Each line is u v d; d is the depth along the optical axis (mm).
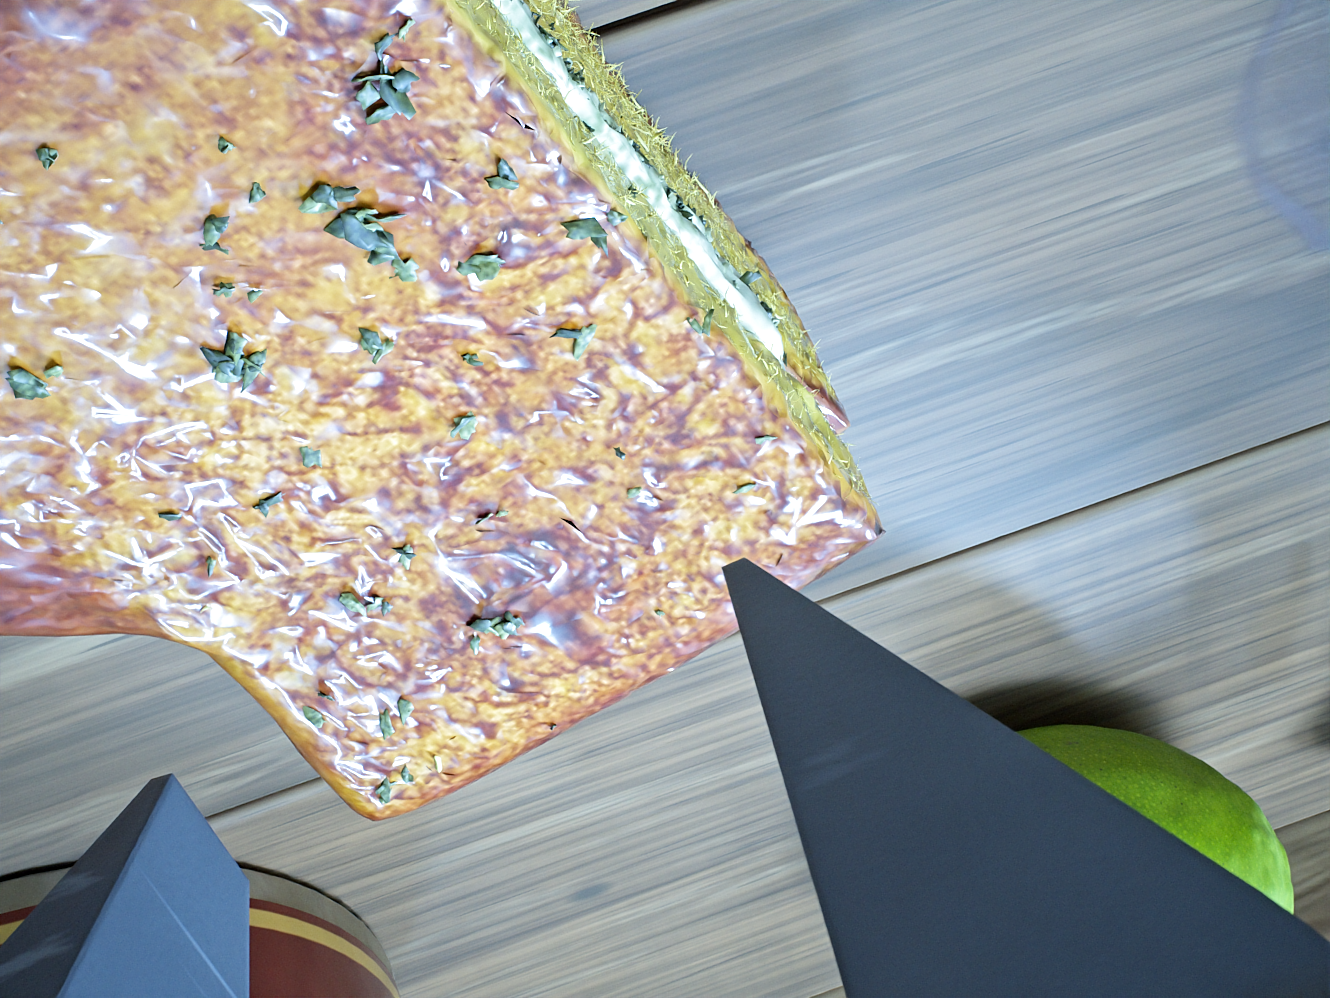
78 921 131
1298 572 371
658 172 235
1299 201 309
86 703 312
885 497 329
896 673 119
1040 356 316
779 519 244
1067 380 322
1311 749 412
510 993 395
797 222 286
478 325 218
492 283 214
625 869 378
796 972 417
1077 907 96
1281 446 348
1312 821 461
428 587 239
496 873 368
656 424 232
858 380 310
